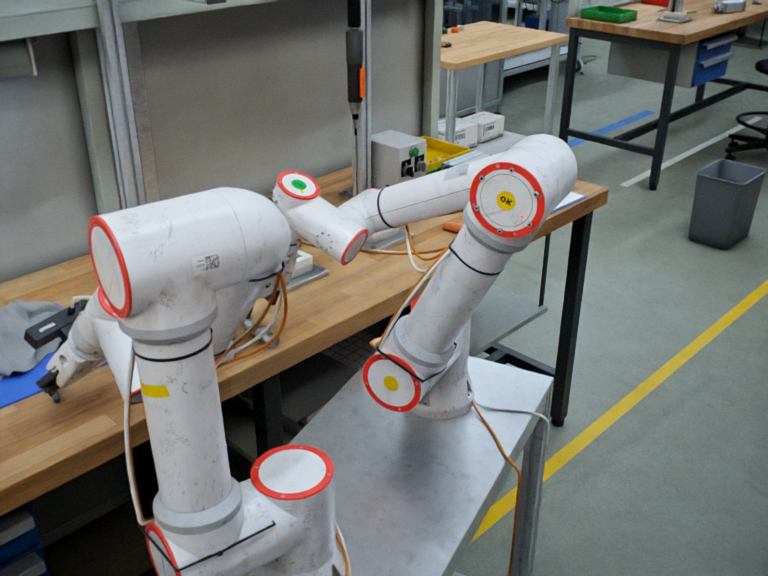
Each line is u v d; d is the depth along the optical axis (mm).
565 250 4204
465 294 1352
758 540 2444
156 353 961
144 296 904
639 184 5037
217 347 1268
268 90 2347
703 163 5380
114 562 2357
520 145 1276
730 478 2684
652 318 3598
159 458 1033
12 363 1597
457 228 2198
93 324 1297
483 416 1651
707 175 4282
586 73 7525
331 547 1220
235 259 953
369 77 2267
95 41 1934
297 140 2487
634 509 2556
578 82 7233
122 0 1708
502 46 4451
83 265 2032
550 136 1311
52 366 1407
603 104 6613
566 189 1283
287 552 1177
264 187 2453
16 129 1867
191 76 2151
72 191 2014
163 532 1071
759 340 3441
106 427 1466
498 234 1254
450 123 4273
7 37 1567
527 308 2803
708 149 5632
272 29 2289
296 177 1538
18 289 1920
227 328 1207
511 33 4766
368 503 1431
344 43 2498
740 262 4091
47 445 1421
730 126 6103
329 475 1174
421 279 1371
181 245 913
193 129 2208
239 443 2161
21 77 1838
